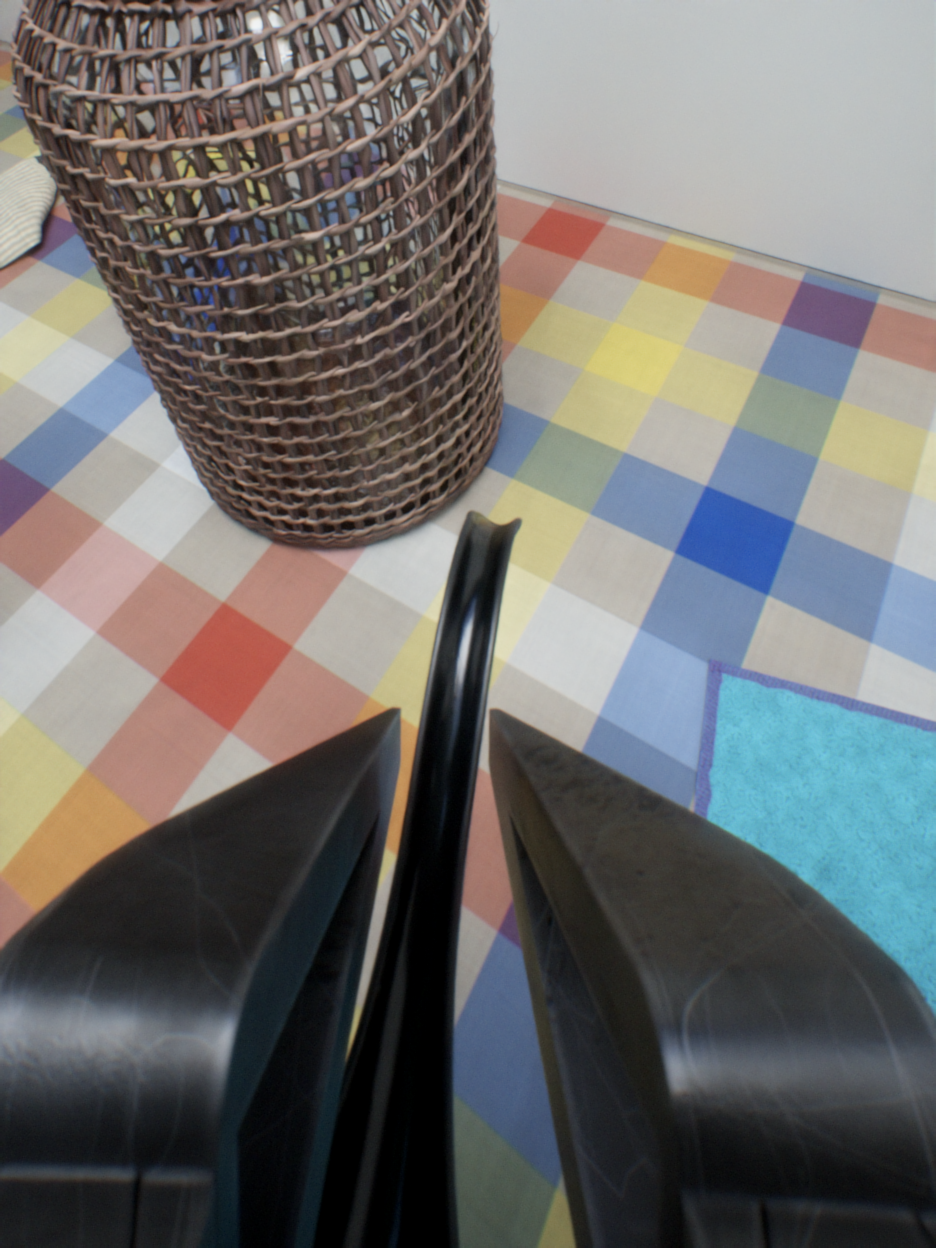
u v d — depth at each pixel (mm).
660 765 293
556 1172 227
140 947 61
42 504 401
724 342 433
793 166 433
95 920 65
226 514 387
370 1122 108
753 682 308
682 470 380
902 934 253
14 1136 55
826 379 409
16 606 363
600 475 382
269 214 231
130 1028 56
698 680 313
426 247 267
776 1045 55
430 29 232
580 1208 78
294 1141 80
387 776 118
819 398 401
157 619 352
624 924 65
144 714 324
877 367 411
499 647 329
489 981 255
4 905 283
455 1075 242
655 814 87
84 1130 54
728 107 432
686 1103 53
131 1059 56
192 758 310
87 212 258
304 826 84
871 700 302
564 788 95
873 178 413
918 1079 54
